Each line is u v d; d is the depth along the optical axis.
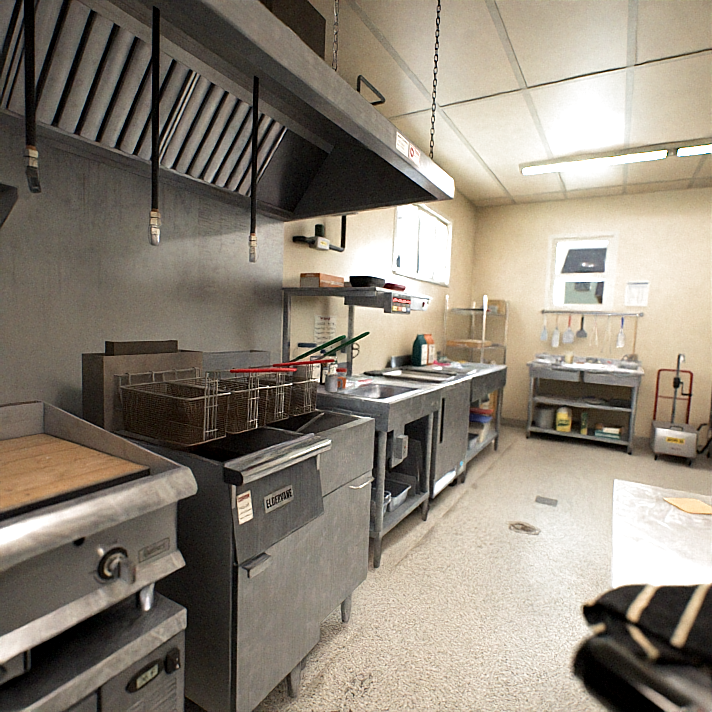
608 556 2.547
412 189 2.163
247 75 1.766
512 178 4.632
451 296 5.231
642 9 2.109
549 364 4.950
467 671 1.660
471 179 4.720
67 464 1.021
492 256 5.778
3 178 1.400
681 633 0.574
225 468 1.139
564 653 1.770
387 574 2.282
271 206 2.384
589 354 5.266
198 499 1.204
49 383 1.563
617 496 1.109
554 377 4.952
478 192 5.174
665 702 0.419
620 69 2.597
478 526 2.869
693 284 4.724
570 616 2.001
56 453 1.095
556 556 2.527
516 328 5.674
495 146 3.822
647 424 5.005
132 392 1.369
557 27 2.267
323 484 1.545
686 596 0.636
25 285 1.477
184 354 1.662
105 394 1.413
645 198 4.900
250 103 1.868
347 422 1.884
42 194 1.499
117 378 1.444
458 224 5.250
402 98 3.064
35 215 1.486
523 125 3.398
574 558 2.512
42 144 1.486
